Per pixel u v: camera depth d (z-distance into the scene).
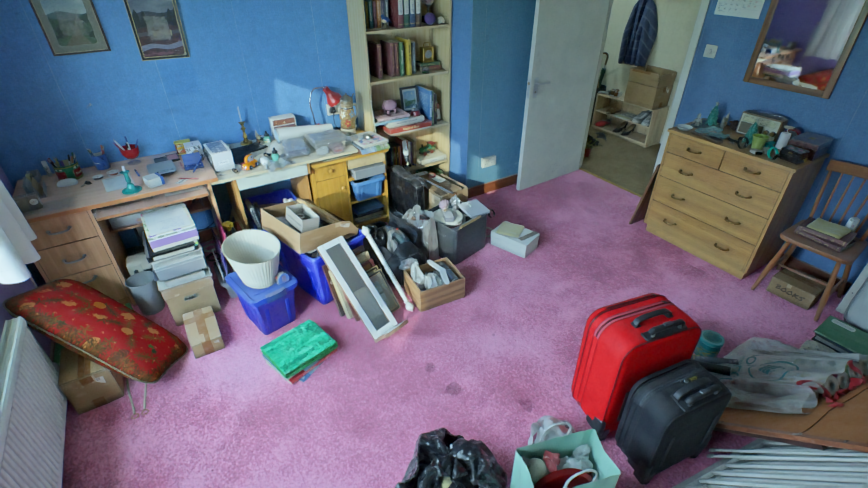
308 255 2.761
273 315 2.643
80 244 2.574
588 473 1.786
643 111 5.201
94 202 2.497
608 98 5.653
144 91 2.887
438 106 3.943
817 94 2.807
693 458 2.029
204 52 2.967
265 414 2.239
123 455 2.058
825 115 2.821
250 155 2.922
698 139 3.065
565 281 3.131
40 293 2.205
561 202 4.091
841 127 2.772
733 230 3.060
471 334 2.700
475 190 4.152
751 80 3.088
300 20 3.194
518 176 4.210
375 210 3.659
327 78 3.486
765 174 2.794
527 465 1.746
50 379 2.060
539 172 4.318
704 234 3.243
